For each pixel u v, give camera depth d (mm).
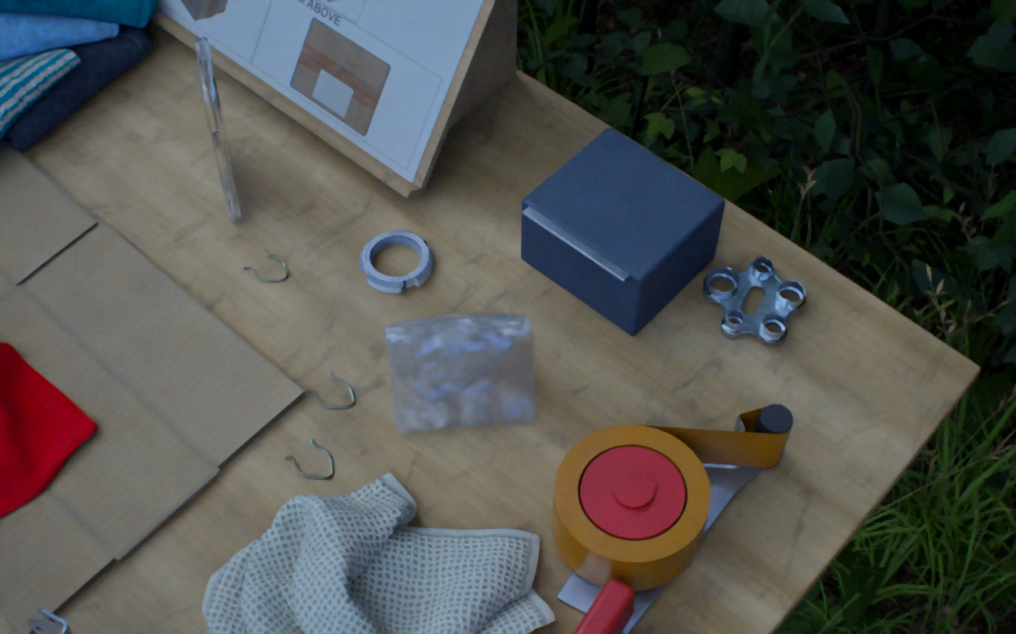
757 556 957
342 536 900
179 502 964
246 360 1037
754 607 933
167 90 1218
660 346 1061
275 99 1175
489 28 1147
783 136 1847
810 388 1041
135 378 1025
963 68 1777
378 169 1127
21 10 1153
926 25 2031
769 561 954
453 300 1083
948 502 1730
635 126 1810
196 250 1108
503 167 1166
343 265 1101
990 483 1687
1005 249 1621
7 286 1074
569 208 1043
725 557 956
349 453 1000
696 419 1023
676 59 1548
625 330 1063
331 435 1008
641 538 905
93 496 963
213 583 923
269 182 1153
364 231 1122
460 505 977
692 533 907
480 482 988
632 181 1060
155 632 911
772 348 1062
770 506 980
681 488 927
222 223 1125
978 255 1607
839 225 1977
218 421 1004
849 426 1021
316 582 882
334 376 1039
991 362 1919
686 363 1052
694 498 922
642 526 909
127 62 1216
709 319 1077
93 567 930
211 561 945
